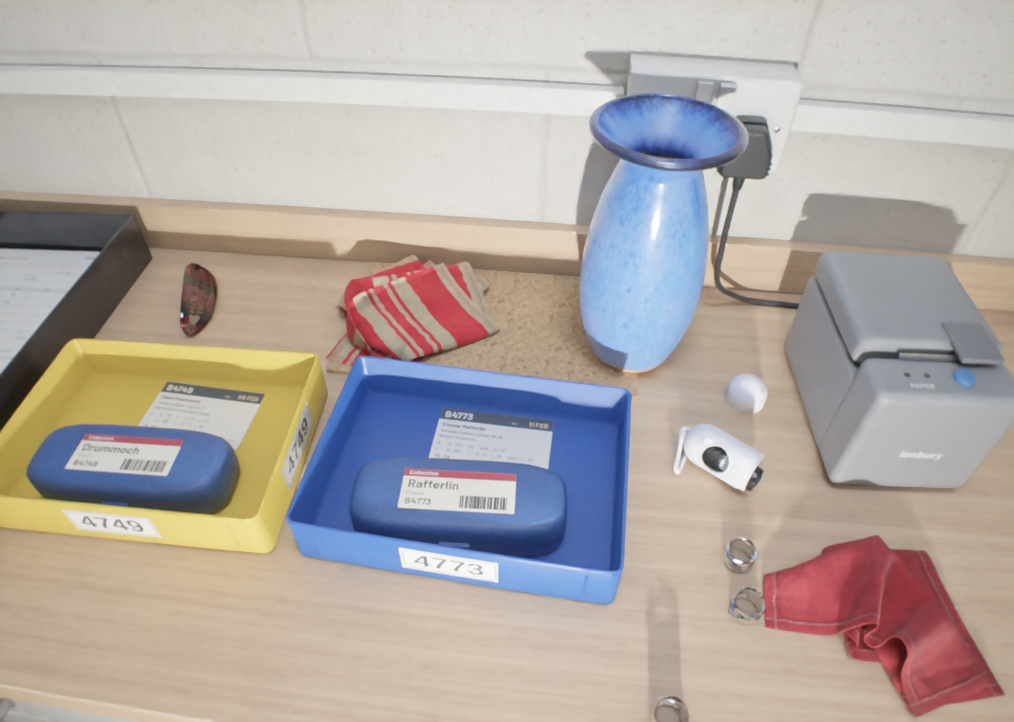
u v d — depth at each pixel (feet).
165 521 1.564
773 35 1.840
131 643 1.477
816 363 1.905
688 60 1.895
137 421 1.919
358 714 1.383
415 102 2.040
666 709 1.396
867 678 1.439
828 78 1.904
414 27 1.935
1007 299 2.302
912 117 1.897
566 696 1.415
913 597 1.549
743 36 1.852
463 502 1.588
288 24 1.963
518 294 2.358
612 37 1.896
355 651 1.479
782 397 2.038
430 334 2.130
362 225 2.388
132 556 1.633
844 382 1.724
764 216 2.246
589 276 1.887
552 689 1.426
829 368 1.818
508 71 1.998
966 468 1.699
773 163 1.963
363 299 2.160
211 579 1.595
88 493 1.618
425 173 2.274
